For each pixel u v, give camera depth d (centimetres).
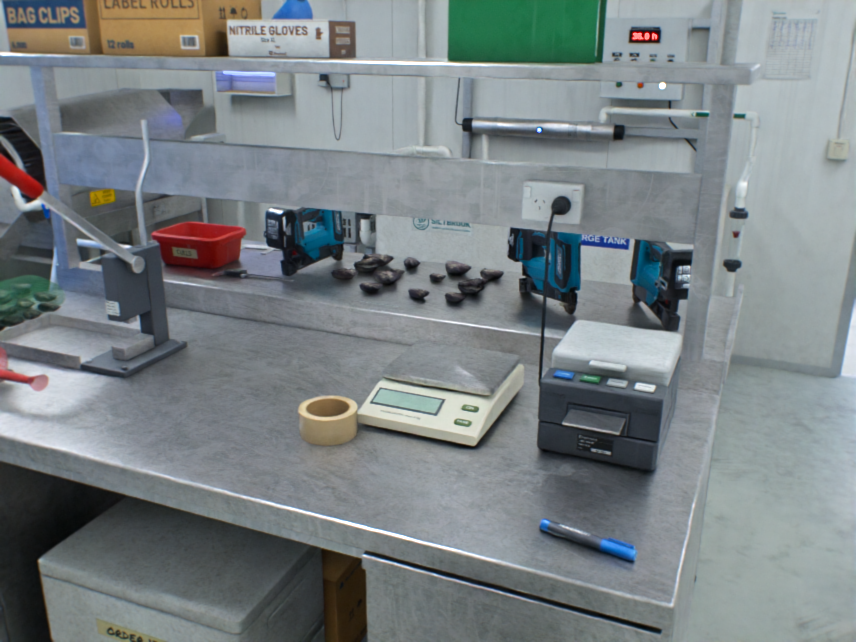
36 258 390.0
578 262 204.9
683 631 151.1
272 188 187.6
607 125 394.0
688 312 158.2
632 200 156.5
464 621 119.3
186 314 207.0
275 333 194.3
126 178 203.6
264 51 170.3
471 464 135.3
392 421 144.9
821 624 232.1
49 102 206.8
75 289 224.8
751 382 395.7
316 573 172.5
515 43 150.0
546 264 153.1
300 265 243.1
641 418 130.0
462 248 365.9
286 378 168.7
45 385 154.5
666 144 401.0
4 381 166.2
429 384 150.3
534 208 160.5
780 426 350.8
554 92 414.7
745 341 414.2
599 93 406.2
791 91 372.9
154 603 152.9
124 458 136.4
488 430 147.1
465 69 145.4
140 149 199.2
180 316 205.5
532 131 407.9
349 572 186.7
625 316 208.0
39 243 381.6
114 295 169.1
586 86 407.7
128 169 202.5
